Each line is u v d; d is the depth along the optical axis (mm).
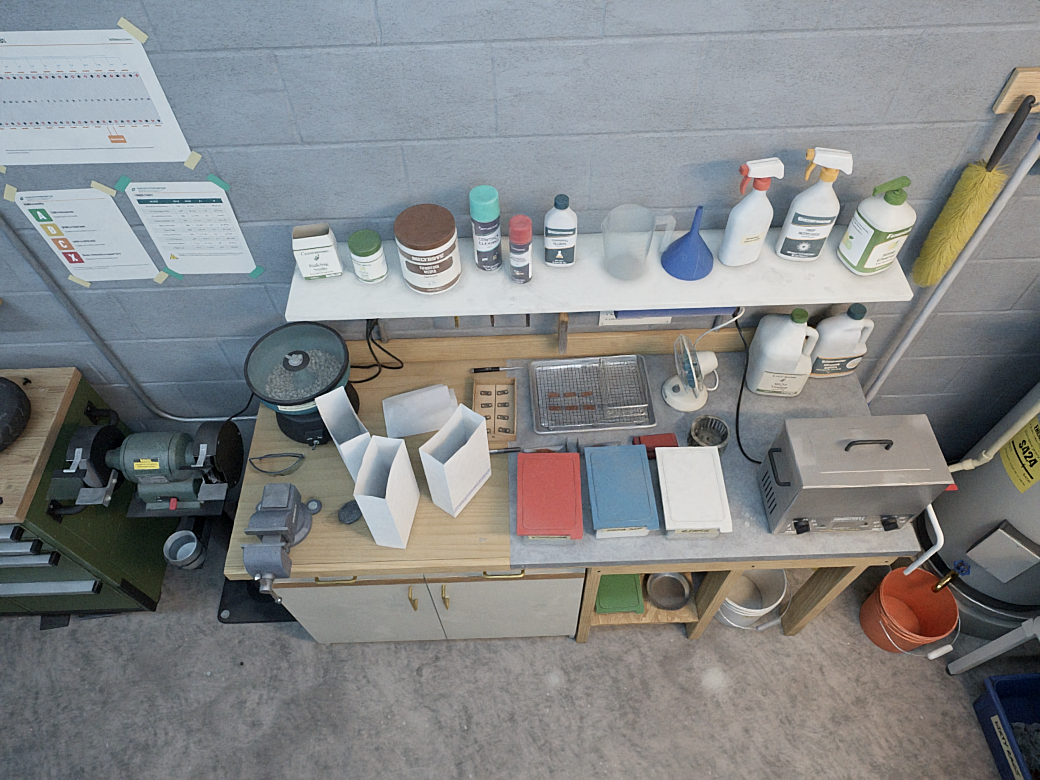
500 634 2372
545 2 1250
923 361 2169
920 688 2385
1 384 1900
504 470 1860
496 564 1716
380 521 1622
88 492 1812
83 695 2421
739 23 1291
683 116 1446
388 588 1974
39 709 2399
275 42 1295
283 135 1456
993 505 2129
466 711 2370
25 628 2555
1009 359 2173
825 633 2493
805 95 1415
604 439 1908
